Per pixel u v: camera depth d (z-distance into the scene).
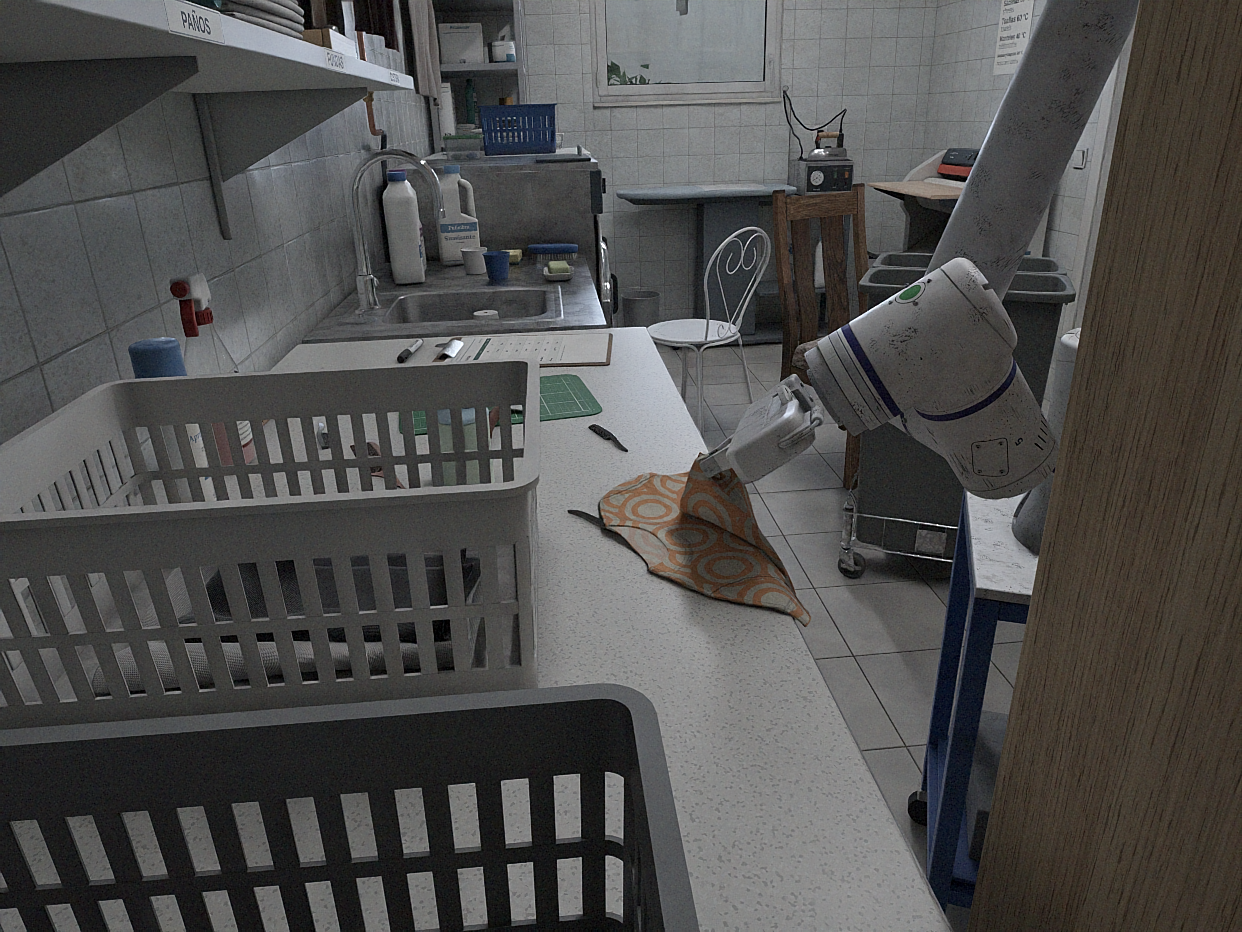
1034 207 0.839
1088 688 0.410
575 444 1.126
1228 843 0.325
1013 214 0.838
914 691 1.979
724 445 0.859
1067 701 0.429
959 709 1.114
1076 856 0.428
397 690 0.601
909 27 4.741
